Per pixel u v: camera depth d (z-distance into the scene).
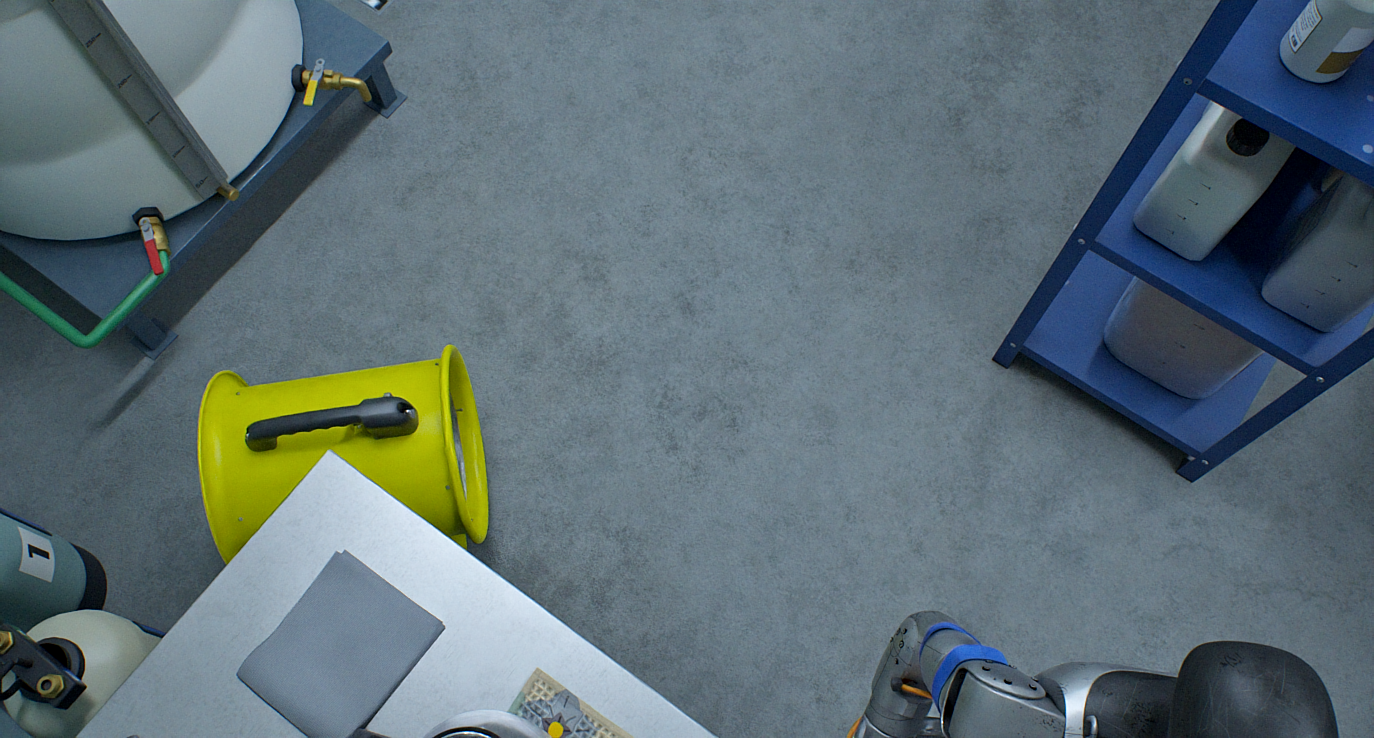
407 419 1.814
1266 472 2.220
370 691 1.222
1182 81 1.433
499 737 1.006
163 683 1.233
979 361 2.310
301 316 2.361
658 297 2.369
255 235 2.431
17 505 2.219
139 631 1.781
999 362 2.299
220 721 1.218
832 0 2.643
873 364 2.310
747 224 2.430
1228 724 0.793
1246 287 1.769
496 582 1.269
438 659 1.239
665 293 2.373
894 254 2.401
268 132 2.227
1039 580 2.147
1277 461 2.228
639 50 2.597
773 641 2.110
